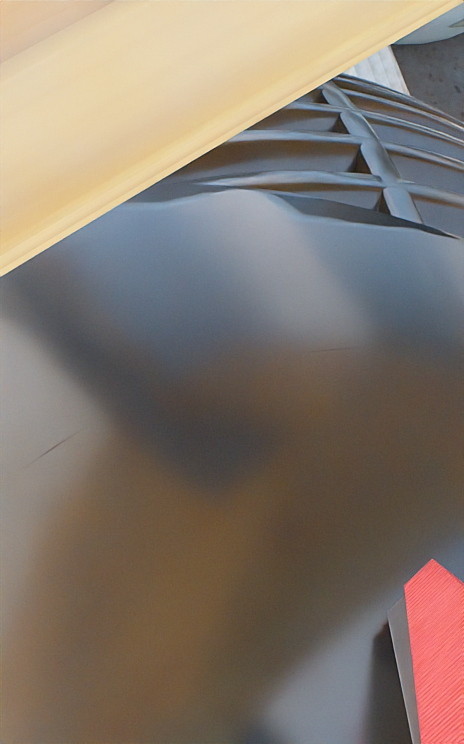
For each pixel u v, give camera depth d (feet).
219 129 0.169
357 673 0.287
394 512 0.303
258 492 0.306
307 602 0.293
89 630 0.299
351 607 0.292
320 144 0.404
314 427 0.314
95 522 0.309
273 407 0.318
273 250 0.352
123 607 0.299
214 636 0.292
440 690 0.238
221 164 0.400
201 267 0.349
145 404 0.322
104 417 0.323
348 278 0.346
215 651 0.290
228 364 0.326
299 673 0.287
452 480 0.310
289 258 0.350
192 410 0.319
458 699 0.231
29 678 0.300
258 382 0.322
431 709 0.236
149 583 0.299
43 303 0.352
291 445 0.312
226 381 0.323
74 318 0.345
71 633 0.300
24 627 0.305
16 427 0.330
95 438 0.320
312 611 0.292
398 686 0.286
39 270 0.361
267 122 0.425
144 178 0.177
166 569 0.300
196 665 0.290
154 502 0.308
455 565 0.299
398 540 0.300
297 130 0.409
